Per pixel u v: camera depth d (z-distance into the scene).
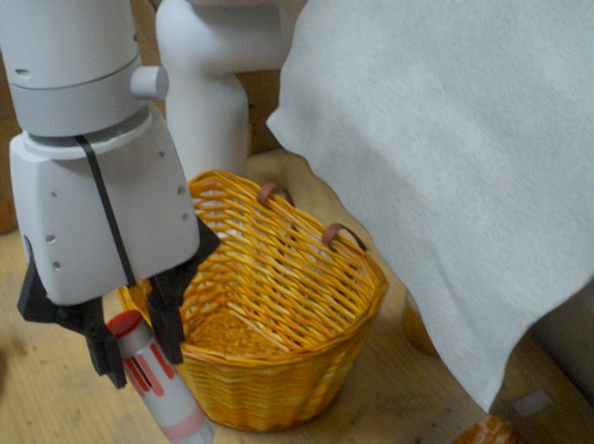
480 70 0.724
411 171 0.780
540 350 1.277
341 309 1.175
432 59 0.768
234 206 1.229
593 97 0.645
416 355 1.264
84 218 0.639
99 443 1.150
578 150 0.653
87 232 0.644
